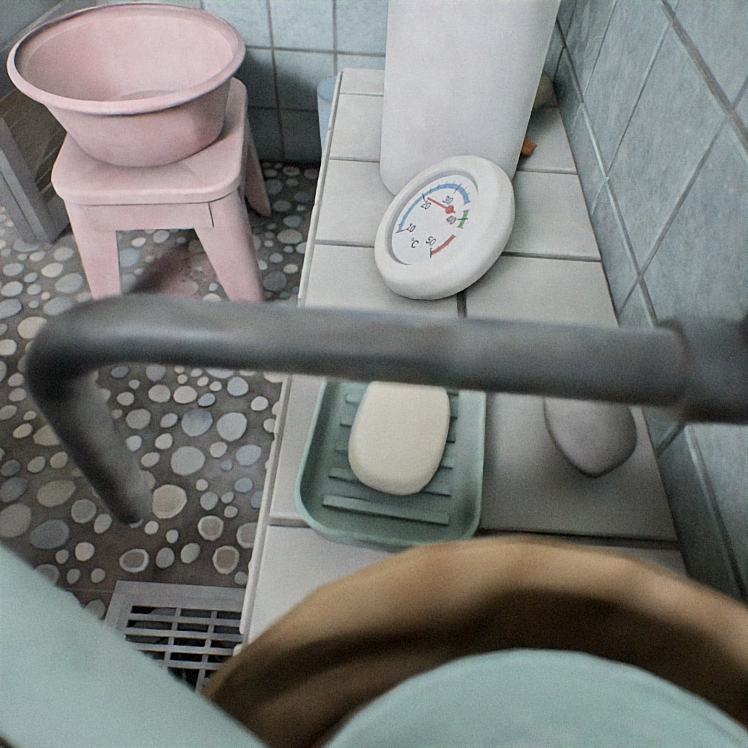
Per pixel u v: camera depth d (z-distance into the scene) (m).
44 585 0.133
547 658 0.138
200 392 0.829
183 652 0.625
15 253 0.986
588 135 0.480
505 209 0.342
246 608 0.276
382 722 0.135
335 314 0.152
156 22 0.783
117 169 0.719
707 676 0.180
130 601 0.653
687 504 0.298
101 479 0.213
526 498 0.310
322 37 0.980
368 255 0.420
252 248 0.827
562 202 0.466
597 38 0.472
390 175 0.452
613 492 0.314
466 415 0.326
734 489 0.261
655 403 0.155
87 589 0.661
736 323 0.155
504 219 0.341
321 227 0.436
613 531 0.300
